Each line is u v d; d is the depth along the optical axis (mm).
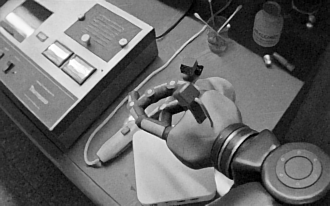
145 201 519
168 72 690
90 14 672
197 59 698
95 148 627
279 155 298
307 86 930
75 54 617
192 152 368
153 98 447
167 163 546
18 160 1561
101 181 595
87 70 601
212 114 367
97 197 581
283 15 732
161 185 529
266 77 658
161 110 471
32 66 624
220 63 687
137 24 642
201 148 361
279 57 661
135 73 673
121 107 664
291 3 747
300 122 1277
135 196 575
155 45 674
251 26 725
